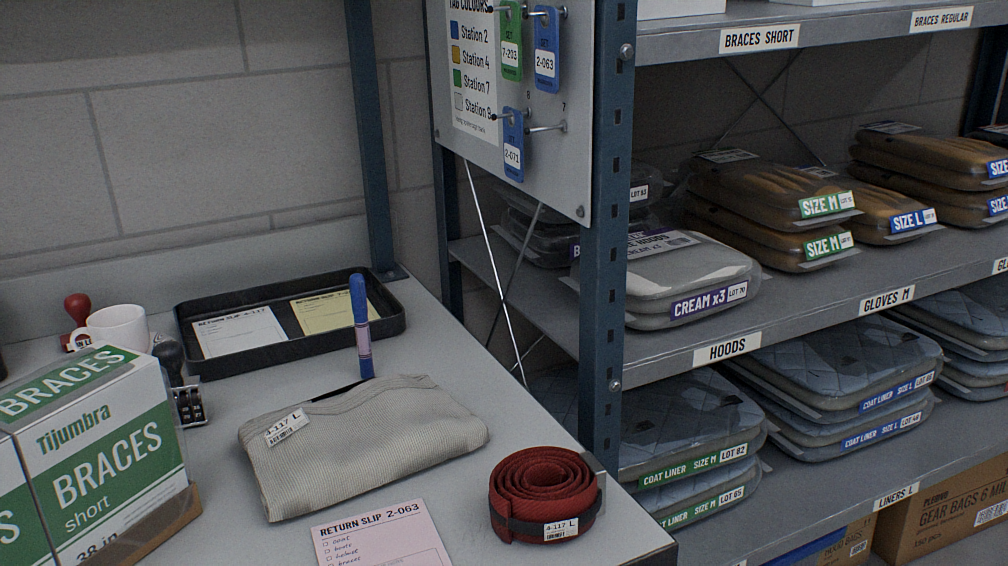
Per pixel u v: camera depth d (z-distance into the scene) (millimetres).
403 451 757
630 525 701
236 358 947
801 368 1344
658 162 1461
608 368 902
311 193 1182
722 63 1444
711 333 984
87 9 968
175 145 1071
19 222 1019
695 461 1170
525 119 905
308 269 1201
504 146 916
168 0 1004
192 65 1045
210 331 1053
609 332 882
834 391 1286
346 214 1219
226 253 1134
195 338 1041
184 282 1122
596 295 857
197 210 1115
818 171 1390
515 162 899
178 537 701
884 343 1409
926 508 1603
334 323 1065
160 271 1102
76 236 1056
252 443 779
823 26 867
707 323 1009
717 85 1458
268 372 963
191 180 1097
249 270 1159
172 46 1026
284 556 677
